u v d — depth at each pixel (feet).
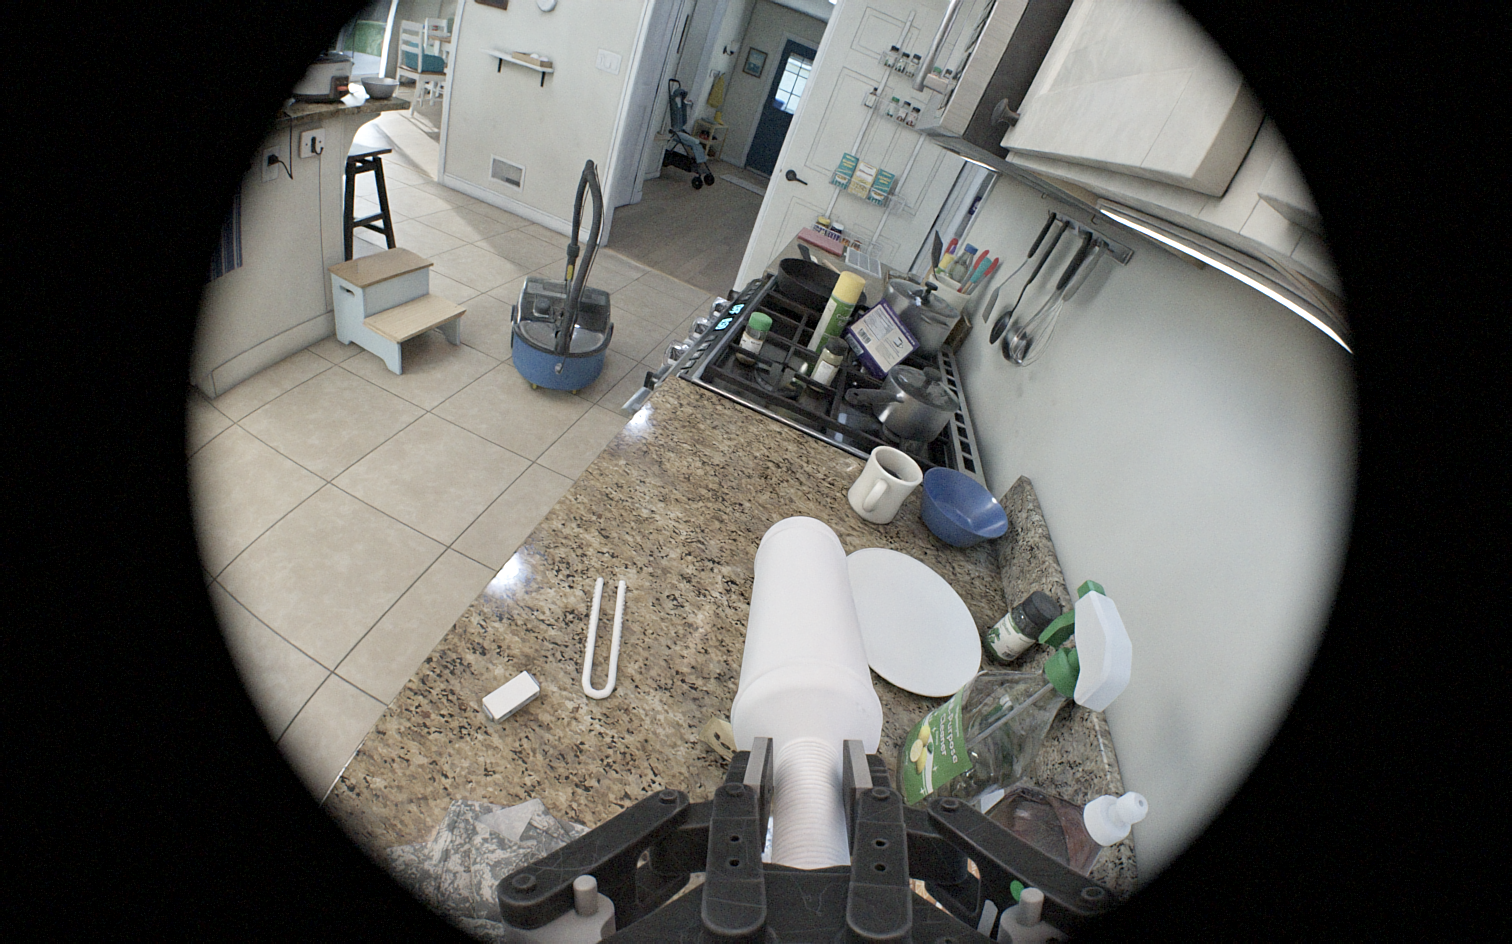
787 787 0.556
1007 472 3.098
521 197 11.334
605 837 0.372
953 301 4.892
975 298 5.244
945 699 1.864
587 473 2.111
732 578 1.962
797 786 0.550
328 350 6.047
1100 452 2.297
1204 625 1.407
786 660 0.681
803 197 9.873
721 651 1.705
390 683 3.619
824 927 0.285
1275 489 1.343
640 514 2.044
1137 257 2.591
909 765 1.497
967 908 0.359
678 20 12.355
